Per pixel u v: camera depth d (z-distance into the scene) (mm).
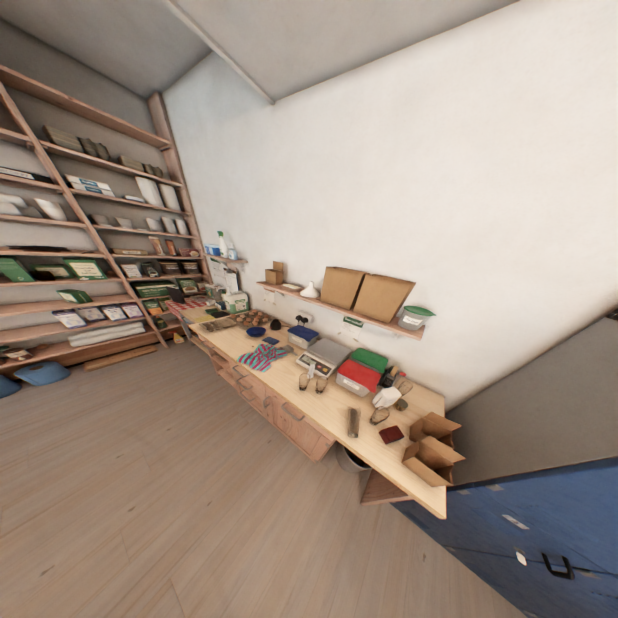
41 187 1016
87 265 1206
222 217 1304
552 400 474
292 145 771
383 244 742
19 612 587
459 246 604
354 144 642
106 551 716
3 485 843
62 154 1005
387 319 741
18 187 981
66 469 925
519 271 548
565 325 545
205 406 1365
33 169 996
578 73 367
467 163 509
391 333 921
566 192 438
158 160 1332
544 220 477
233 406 1398
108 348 1659
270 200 977
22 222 1040
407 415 760
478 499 543
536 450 436
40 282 1091
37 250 1070
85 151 1017
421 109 512
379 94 547
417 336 667
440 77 468
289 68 582
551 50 372
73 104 918
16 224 1039
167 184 1363
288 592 687
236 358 954
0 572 645
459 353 768
